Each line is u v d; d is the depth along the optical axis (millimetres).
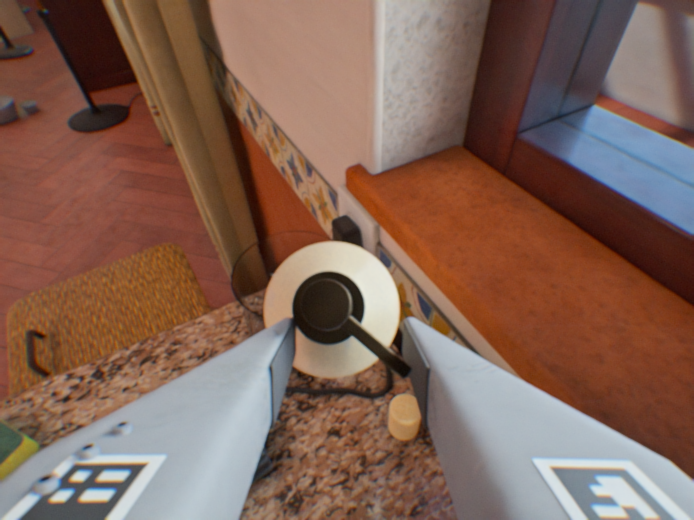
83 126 2691
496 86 363
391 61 330
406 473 380
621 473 73
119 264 953
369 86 338
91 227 2028
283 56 497
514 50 333
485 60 363
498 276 306
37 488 67
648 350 260
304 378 449
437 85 369
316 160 535
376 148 379
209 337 490
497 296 293
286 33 461
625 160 328
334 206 528
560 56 328
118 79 3114
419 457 389
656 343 263
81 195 2212
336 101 411
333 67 389
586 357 258
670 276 291
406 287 422
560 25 306
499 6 331
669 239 282
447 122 405
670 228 278
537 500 67
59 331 829
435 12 322
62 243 1956
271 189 864
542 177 356
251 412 102
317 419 417
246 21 575
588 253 318
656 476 73
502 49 343
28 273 1829
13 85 3219
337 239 473
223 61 805
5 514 64
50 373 765
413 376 148
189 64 765
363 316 168
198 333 495
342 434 406
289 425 414
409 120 379
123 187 2249
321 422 415
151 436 83
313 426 413
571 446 81
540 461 76
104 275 929
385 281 199
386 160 398
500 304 288
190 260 1844
